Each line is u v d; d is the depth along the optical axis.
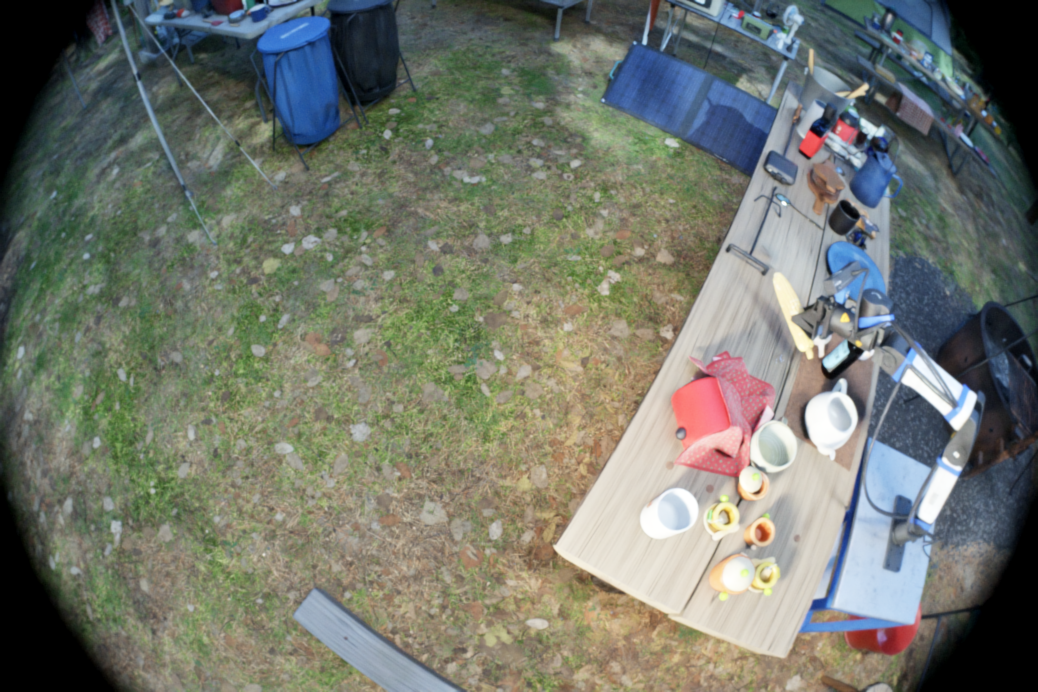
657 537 0.803
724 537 0.826
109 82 3.029
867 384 1.007
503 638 1.358
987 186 3.310
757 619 0.741
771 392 0.958
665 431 0.929
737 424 0.825
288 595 1.351
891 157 2.999
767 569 0.759
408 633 1.340
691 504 0.776
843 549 0.874
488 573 1.468
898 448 1.750
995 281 2.475
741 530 0.833
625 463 0.893
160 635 1.159
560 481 1.638
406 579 1.434
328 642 1.220
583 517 0.839
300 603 1.342
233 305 1.881
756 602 0.759
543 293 2.010
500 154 2.412
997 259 2.637
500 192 2.276
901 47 2.948
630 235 2.201
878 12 4.914
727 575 0.721
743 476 0.835
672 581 0.783
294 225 2.108
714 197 2.392
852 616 1.346
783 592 0.767
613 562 0.799
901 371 0.707
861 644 1.209
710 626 0.738
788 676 1.265
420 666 1.231
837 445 0.874
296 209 2.159
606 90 2.708
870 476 0.936
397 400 1.741
